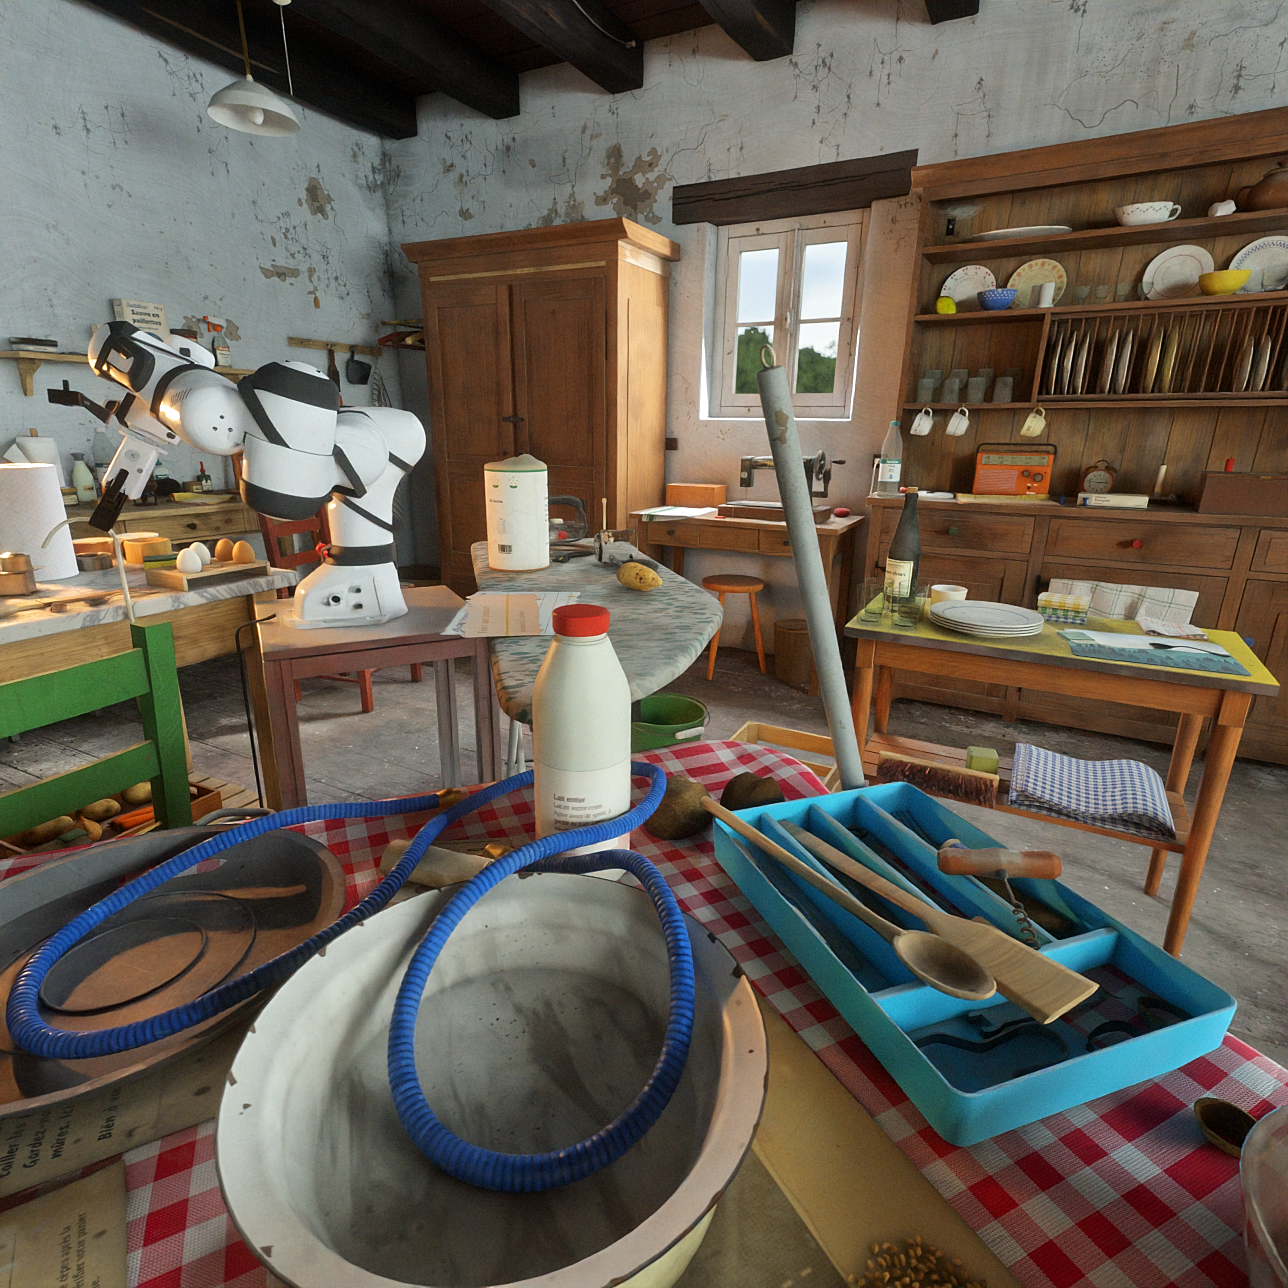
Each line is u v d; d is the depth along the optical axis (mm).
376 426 1205
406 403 4622
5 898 623
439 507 4028
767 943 605
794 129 3219
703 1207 331
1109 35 2685
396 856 666
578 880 558
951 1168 430
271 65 3377
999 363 3046
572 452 3518
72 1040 480
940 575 2953
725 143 3367
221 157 3513
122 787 995
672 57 3381
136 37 3167
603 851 605
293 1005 444
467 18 3272
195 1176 422
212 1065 489
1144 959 554
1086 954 563
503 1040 480
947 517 2882
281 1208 336
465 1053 470
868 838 739
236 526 3202
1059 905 618
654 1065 463
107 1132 446
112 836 1736
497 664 975
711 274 3596
